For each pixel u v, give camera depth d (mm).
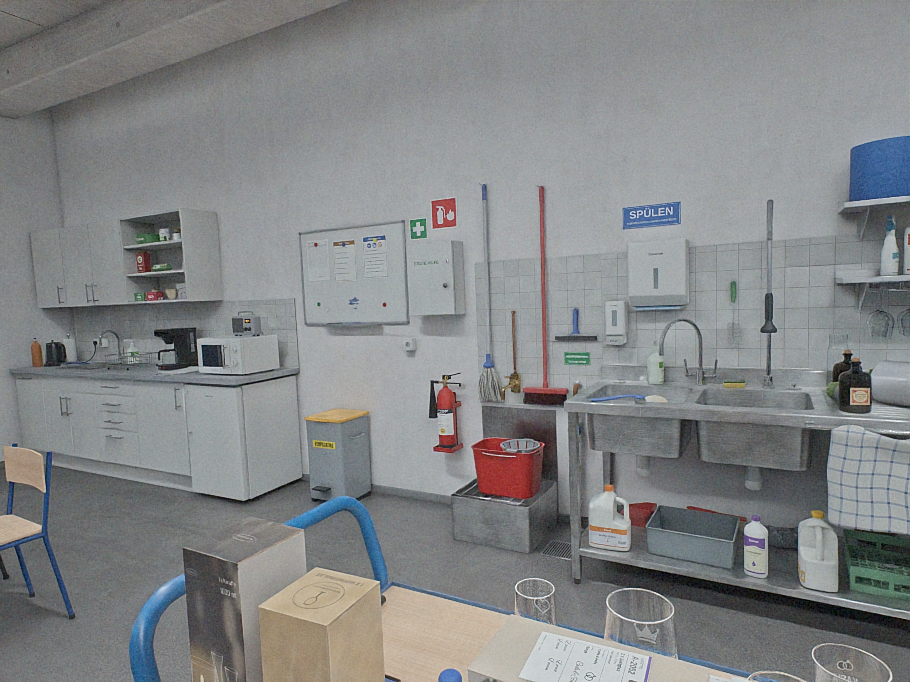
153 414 4448
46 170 5680
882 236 2618
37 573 3169
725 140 2886
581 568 2781
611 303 3138
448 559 3090
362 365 4146
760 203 2839
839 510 2120
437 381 3739
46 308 5680
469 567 2990
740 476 3003
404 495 4065
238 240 4635
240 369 4071
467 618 1036
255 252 4556
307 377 4419
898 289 2609
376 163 3915
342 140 4034
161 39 3925
